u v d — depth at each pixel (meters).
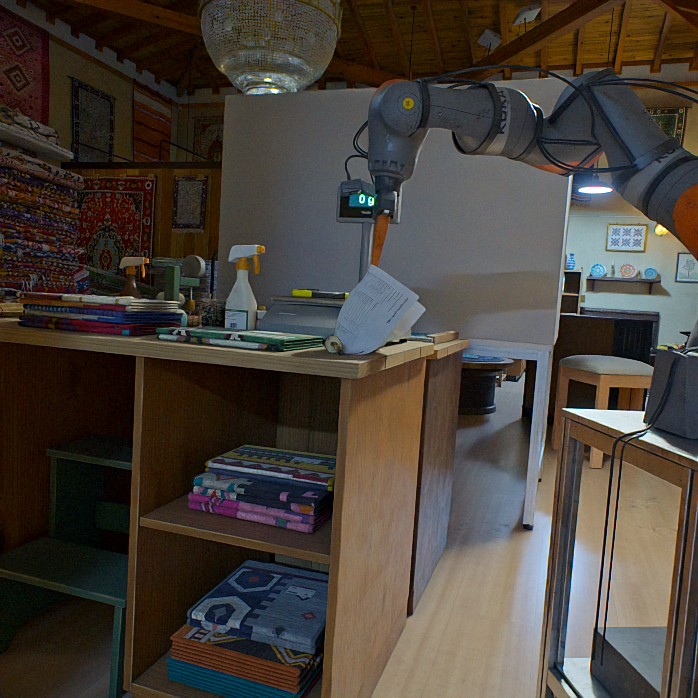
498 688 1.544
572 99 1.276
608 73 1.254
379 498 1.390
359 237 2.815
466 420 5.062
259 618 1.344
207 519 1.301
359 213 1.729
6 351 1.561
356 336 1.282
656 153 1.206
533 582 2.151
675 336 8.662
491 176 2.608
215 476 1.362
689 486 0.979
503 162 2.589
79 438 1.830
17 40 7.682
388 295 1.279
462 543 2.457
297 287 2.931
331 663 1.166
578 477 1.367
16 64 7.682
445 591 2.040
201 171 6.590
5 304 1.669
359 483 1.228
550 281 2.554
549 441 4.462
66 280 3.244
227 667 1.283
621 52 8.323
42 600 1.669
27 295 1.397
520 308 2.599
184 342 1.271
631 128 1.227
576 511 1.373
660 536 2.684
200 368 1.464
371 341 1.261
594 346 4.622
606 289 8.907
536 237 2.562
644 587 2.171
